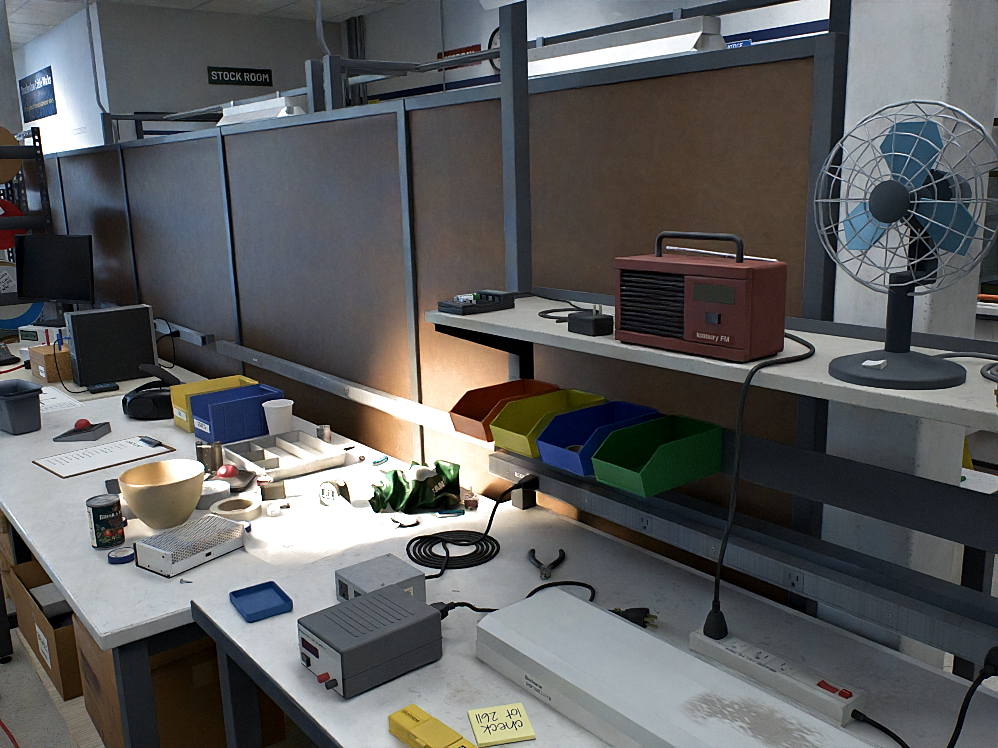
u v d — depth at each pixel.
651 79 1.631
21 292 4.365
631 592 1.539
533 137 1.907
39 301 4.312
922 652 1.400
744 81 1.479
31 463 2.491
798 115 1.411
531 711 1.207
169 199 3.741
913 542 1.321
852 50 1.267
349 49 8.377
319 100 2.810
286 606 1.500
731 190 1.533
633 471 1.336
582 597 1.526
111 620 1.578
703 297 1.177
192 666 2.218
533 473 1.807
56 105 8.627
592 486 1.710
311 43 8.338
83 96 7.867
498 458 1.895
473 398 1.732
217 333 3.551
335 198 2.626
